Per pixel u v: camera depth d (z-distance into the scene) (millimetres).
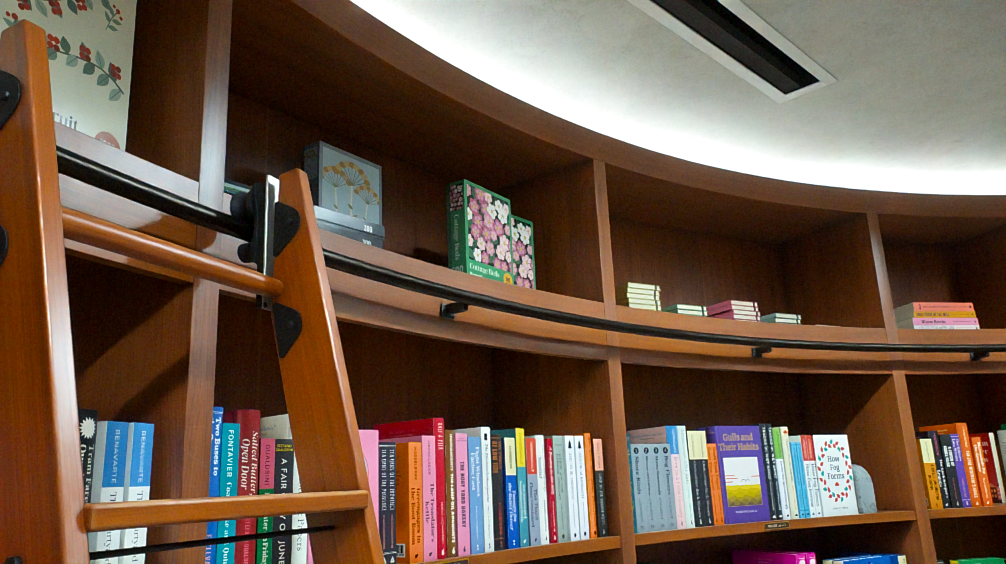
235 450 1035
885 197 2449
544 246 1962
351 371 1632
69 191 847
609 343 1806
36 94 648
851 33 1756
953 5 1668
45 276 590
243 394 1420
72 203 849
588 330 1768
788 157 2431
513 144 1812
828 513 2110
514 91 1945
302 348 934
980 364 2377
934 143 2377
